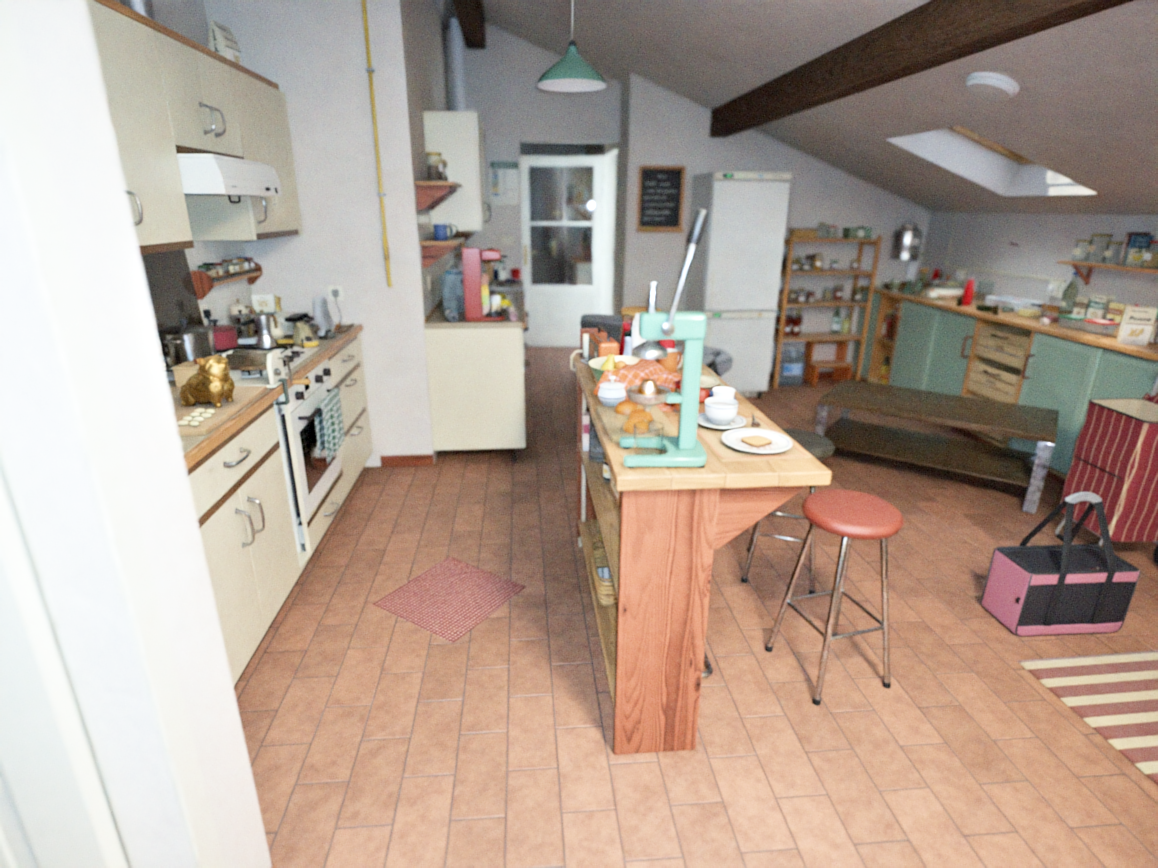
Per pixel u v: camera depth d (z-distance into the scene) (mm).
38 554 948
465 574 2863
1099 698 2153
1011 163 4408
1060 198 4074
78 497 924
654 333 1575
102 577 969
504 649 2387
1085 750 1953
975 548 3112
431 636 2461
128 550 988
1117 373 3426
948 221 5508
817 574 2885
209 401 2147
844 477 3924
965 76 2976
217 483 1973
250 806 1420
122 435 998
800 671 2281
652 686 1852
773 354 6061
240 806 1371
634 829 1699
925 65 2640
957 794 1805
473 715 2077
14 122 783
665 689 1859
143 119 2059
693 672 1847
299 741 1973
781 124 4908
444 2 4750
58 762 1018
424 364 3864
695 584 1746
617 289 6138
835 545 3133
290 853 1632
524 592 2740
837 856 1631
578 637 2456
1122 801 1786
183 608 1163
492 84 5552
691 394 1637
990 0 2170
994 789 1821
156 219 2119
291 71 3297
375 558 2999
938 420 3608
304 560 2752
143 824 1135
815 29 3111
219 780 1282
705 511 1672
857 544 3144
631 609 1756
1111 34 2246
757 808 1760
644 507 1654
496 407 3991
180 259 2880
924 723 2053
